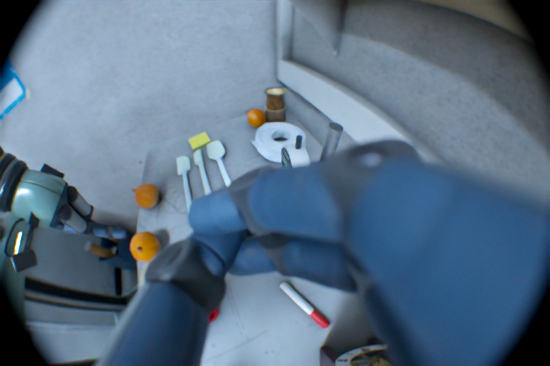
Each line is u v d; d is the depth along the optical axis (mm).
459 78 152
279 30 520
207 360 200
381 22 229
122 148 614
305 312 272
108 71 368
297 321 261
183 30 411
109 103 449
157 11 317
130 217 952
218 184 474
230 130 642
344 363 139
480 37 86
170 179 486
